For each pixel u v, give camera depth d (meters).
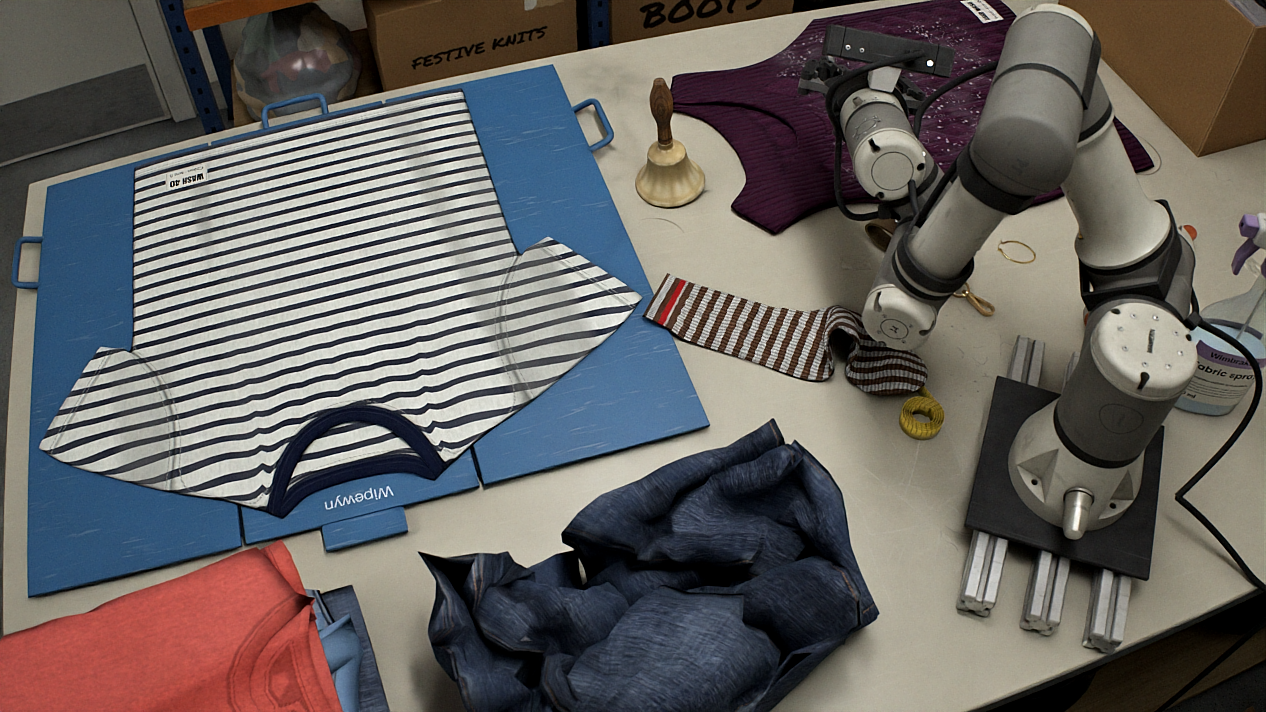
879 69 0.993
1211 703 1.712
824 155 1.277
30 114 2.506
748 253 1.200
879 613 0.898
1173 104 1.320
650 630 0.820
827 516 0.896
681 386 1.078
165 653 0.819
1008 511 0.955
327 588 0.955
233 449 1.029
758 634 0.854
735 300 1.153
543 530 0.992
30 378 1.102
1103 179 0.829
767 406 1.074
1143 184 1.274
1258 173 1.293
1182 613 0.925
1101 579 0.918
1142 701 1.526
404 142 1.299
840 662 0.909
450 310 1.134
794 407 1.073
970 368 1.101
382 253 1.185
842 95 1.028
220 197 1.247
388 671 0.907
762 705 0.839
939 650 0.913
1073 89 0.748
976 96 1.351
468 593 0.818
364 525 0.984
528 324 1.122
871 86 1.006
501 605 0.827
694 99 1.341
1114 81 1.402
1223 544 0.942
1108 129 0.810
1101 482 0.898
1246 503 0.994
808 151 1.281
